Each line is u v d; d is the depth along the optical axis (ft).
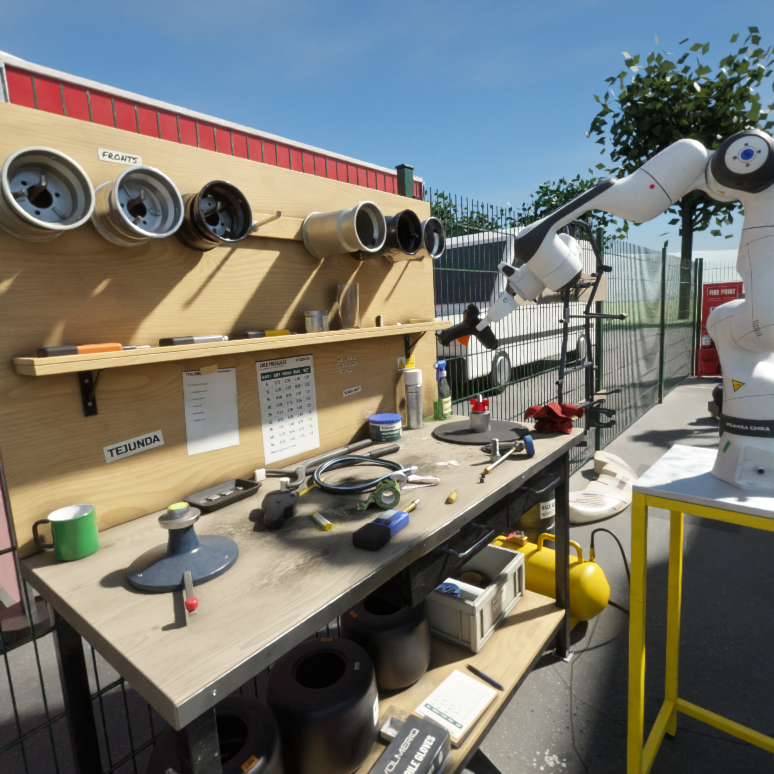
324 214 4.600
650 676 5.551
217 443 4.173
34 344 3.129
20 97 6.760
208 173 3.993
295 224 4.628
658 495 3.408
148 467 3.731
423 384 6.502
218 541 3.082
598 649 6.026
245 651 2.147
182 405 3.917
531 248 3.737
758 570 7.533
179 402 3.897
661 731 4.346
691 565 7.777
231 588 2.657
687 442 14.260
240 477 4.370
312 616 2.416
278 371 4.637
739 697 5.195
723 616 6.509
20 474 3.105
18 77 6.732
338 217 4.434
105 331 3.450
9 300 3.018
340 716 3.712
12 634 6.713
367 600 5.412
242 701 3.532
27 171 2.822
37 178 2.860
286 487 4.053
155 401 3.748
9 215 2.789
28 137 3.052
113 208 3.136
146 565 2.825
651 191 3.432
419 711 4.376
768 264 3.179
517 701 5.307
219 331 4.139
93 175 3.343
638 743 3.763
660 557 8.067
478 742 4.224
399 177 6.174
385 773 3.616
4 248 2.987
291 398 4.775
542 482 5.026
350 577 2.700
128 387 3.589
